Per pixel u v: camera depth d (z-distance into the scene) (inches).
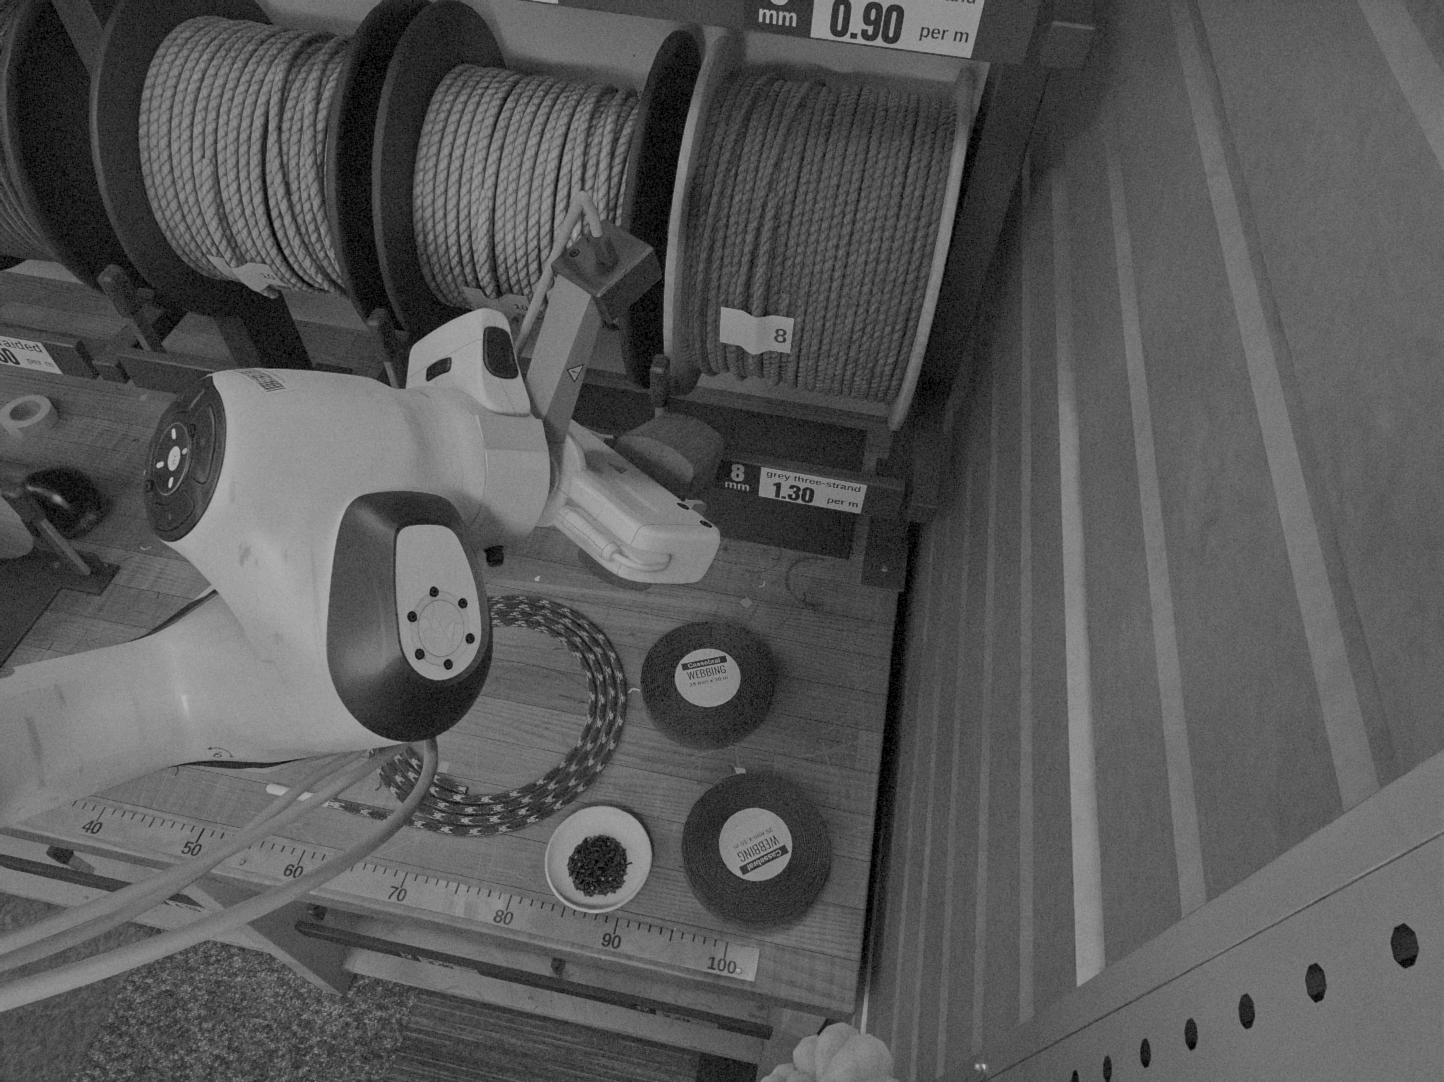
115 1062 60.09
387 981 63.63
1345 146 10.44
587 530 19.93
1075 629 17.75
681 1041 59.15
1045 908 16.07
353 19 37.28
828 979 31.89
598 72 37.04
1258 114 13.04
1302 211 11.19
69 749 15.33
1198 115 15.68
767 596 41.41
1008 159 27.77
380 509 15.80
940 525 37.93
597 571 25.92
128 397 47.25
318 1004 62.60
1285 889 6.94
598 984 60.97
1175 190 16.03
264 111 30.13
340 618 15.16
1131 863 12.77
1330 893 6.41
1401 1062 5.45
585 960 32.71
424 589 15.96
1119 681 14.48
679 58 30.69
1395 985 5.61
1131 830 12.98
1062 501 19.81
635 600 41.00
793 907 32.38
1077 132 24.98
